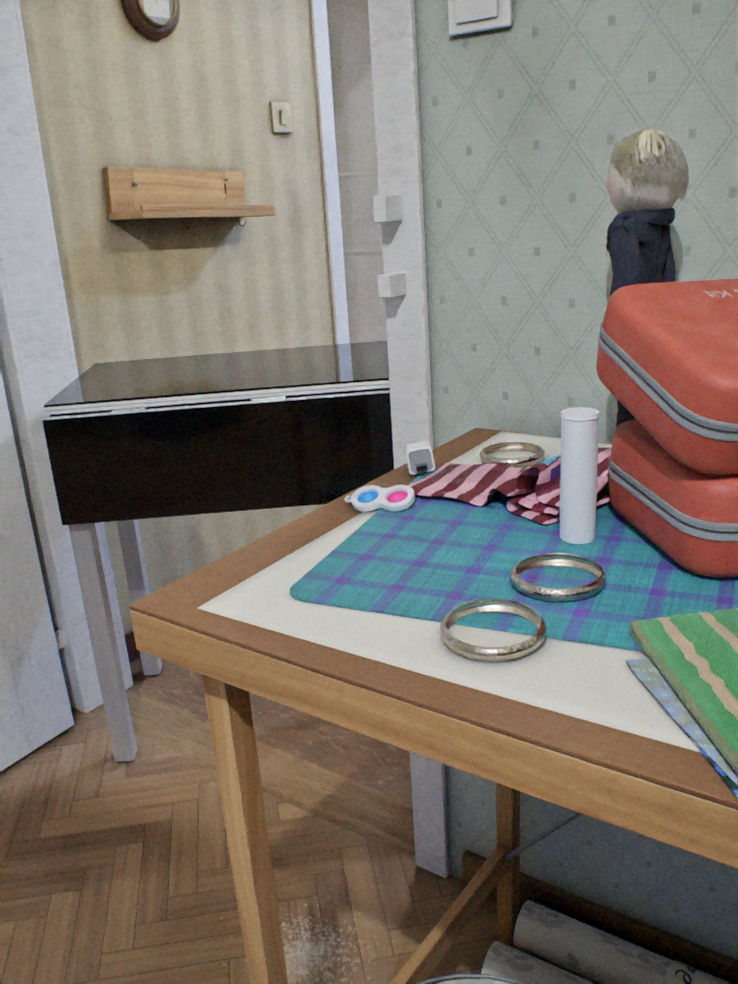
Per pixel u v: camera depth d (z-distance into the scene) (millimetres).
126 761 1798
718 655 516
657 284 703
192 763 1783
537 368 1067
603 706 505
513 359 1082
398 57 1030
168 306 2144
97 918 1397
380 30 1033
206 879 1470
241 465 1568
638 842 1199
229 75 2188
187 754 1813
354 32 3345
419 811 1423
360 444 1570
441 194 1068
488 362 1104
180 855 1528
